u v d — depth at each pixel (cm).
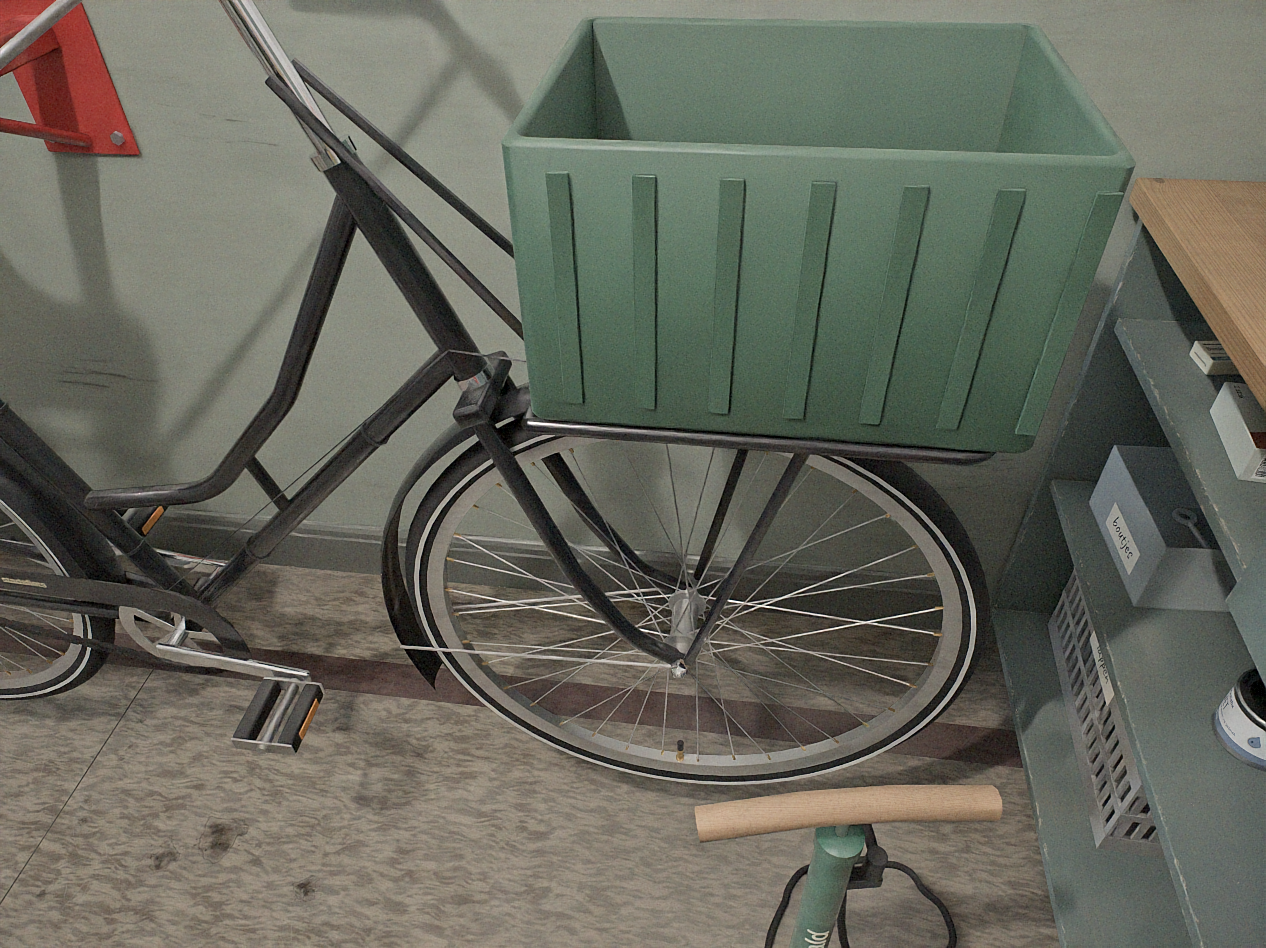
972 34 72.3
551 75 64.6
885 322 59.4
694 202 56.1
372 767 145.4
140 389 155.4
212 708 154.6
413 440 154.0
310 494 98.6
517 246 60.1
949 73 74.4
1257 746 96.7
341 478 96.4
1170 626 113.3
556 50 108.0
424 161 119.9
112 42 115.3
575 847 134.6
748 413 66.3
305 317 82.8
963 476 142.0
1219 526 88.0
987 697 152.8
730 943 123.8
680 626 104.3
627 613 168.5
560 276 60.6
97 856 135.1
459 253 128.4
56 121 122.9
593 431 69.5
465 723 151.2
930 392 62.8
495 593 173.0
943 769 142.9
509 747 147.6
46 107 121.8
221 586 112.2
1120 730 119.0
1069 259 55.0
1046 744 134.9
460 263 73.6
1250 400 95.4
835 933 124.5
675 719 150.9
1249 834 92.7
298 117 70.2
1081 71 101.3
